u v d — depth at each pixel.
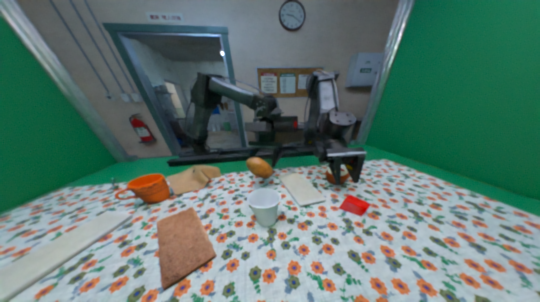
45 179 0.477
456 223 0.305
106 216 0.344
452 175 0.501
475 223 0.303
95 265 0.246
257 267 0.234
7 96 0.424
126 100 1.716
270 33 1.605
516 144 0.385
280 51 1.709
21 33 0.459
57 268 0.243
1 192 0.393
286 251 0.258
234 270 0.231
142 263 0.246
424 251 0.250
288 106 2.079
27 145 0.449
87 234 0.295
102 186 0.505
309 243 0.272
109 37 1.440
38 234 0.313
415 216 0.327
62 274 0.234
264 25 1.561
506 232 0.280
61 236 0.292
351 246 0.263
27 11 1.279
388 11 1.651
